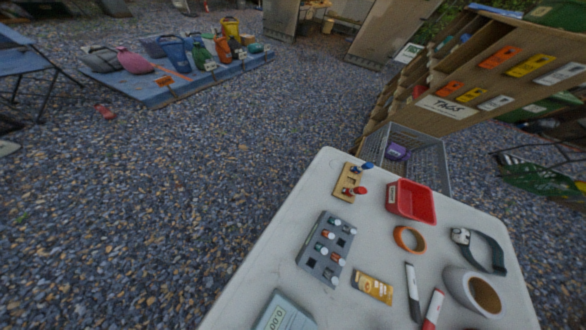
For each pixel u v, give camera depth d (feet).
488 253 1.456
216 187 3.645
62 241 2.660
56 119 4.223
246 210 3.411
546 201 4.871
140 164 3.752
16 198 2.972
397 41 8.082
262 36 11.204
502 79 2.229
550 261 3.656
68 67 5.724
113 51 5.101
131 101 5.052
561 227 4.307
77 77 5.445
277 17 9.770
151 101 4.794
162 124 4.653
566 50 1.785
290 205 1.482
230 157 4.217
